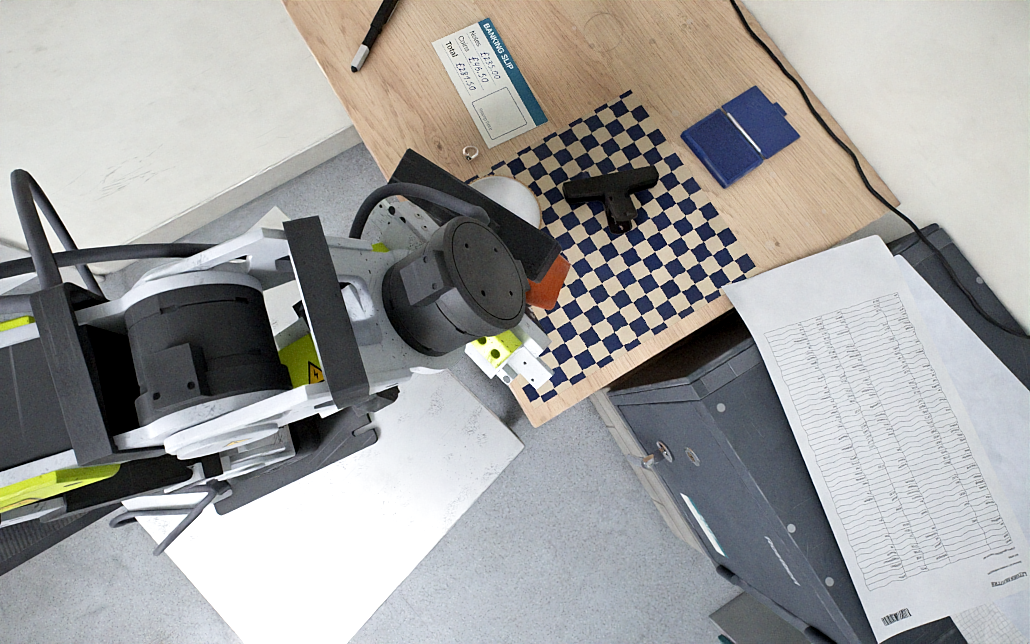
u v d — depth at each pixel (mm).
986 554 560
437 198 280
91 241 1268
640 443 1002
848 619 550
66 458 195
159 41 918
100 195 1155
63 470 198
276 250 218
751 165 668
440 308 229
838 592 555
